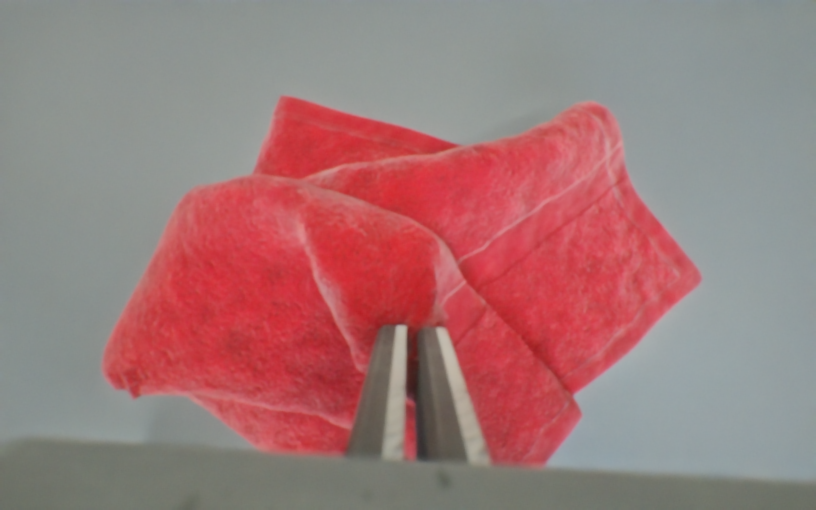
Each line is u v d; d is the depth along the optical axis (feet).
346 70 0.450
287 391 0.361
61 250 0.465
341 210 0.295
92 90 0.460
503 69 0.445
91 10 0.459
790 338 0.440
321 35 0.451
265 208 0.309
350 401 0.368
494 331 0.387
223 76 0.455
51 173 0.464
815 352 0.439
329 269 0.282
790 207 0.437
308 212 0.288
